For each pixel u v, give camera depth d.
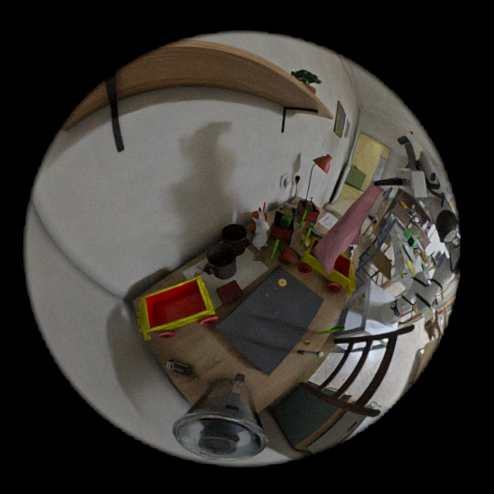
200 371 0.266
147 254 0.373
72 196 0.097
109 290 0.297
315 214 0.637
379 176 4.055
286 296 0.415
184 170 0.306
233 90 0.189
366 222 2.137
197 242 0.526
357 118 1.033
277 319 0.365
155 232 0.356
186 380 0.238
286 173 0.670
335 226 0.335
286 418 0.282
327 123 0.584
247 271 0.508
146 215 0.302
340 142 1.027
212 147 0.311
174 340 0.324
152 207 0.303
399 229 0.824
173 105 0.150
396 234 0.780
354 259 0.546
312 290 0.450
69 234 0.122
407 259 0.511
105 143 0.103
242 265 0.525
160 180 0.274
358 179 3.497
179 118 0.188
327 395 0.196
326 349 0.494
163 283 0.458
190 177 0.334
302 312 0.375
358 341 0.348
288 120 0.393
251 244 0.601
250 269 0.514
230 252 0.494
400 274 0.513
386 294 0.518
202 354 0.305
